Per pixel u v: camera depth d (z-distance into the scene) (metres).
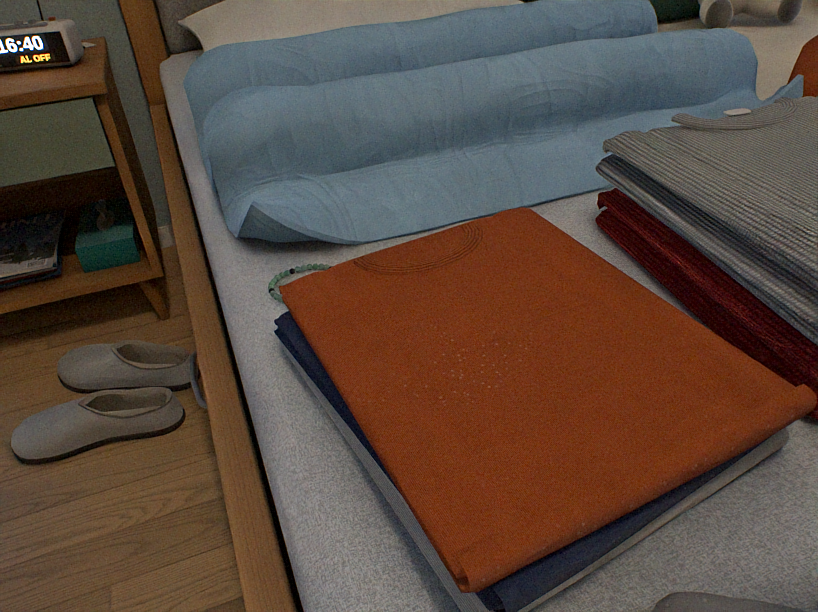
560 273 0.476
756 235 0.445
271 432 0.459
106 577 0.940
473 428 0.355
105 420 1.129
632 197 0.574
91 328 1.461
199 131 0.844
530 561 0.300
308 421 0.454
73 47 1.200
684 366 0.388
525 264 0.486
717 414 0.354
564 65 0.718
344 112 0.668
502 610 0.311
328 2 1.130
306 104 0.666
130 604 0.903
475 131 0.706
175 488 1.069
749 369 0.383
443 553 0.299
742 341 0.472
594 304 0.441
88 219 1.441
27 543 0.996
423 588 0.345
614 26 0.965
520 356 0.402
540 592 0.307
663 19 1.360
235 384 0.672
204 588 0.917
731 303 0.473
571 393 0.373
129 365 1.242
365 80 0.685
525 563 0.299
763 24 1.158
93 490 1.075
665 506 0.340
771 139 0.553
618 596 0.335
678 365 0.388
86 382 1.259
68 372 1.269
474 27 0.893
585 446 0.340
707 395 0.366
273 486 0.440
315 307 0.462
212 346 0.727
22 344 1.425
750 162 0.519
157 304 1.437
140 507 1.041
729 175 0.511
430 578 0.350
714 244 0.485
